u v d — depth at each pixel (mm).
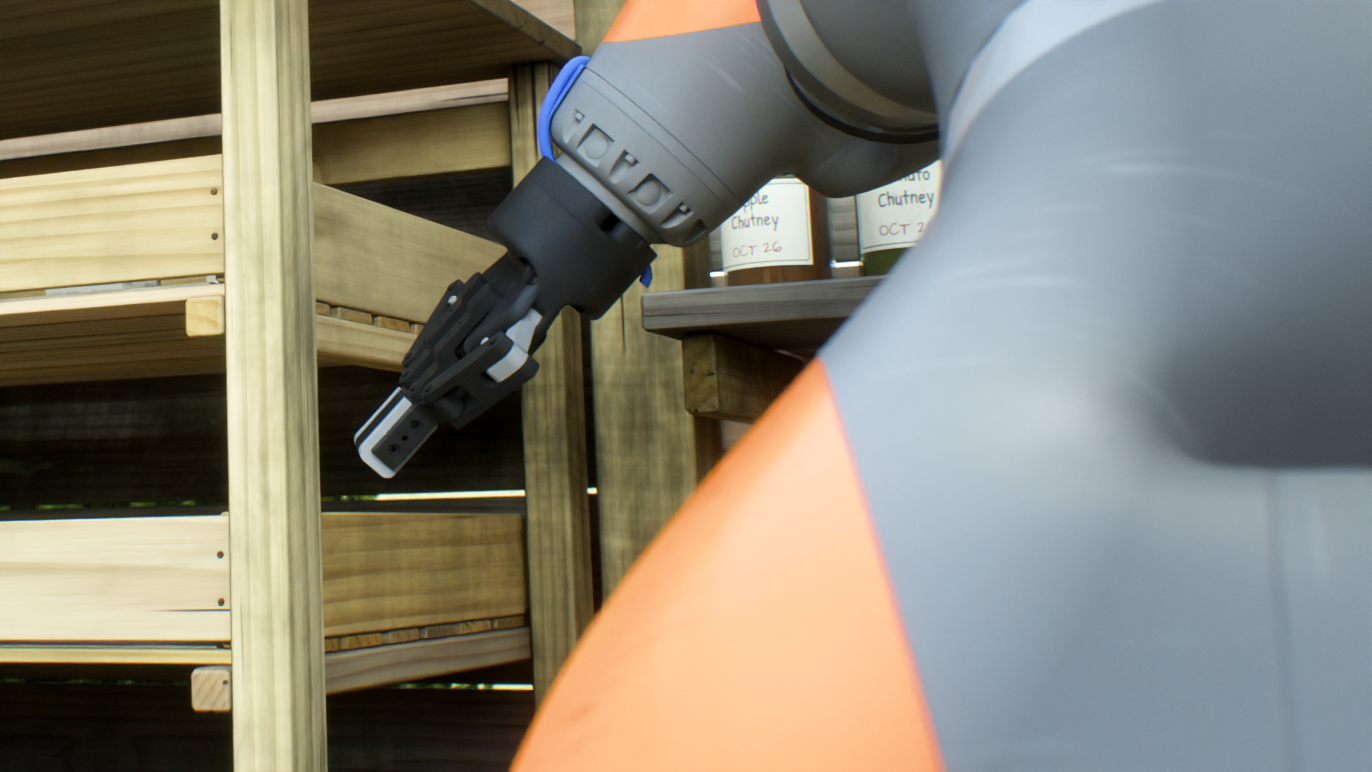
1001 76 470
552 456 1461
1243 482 308
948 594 300
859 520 329
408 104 1687
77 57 1470
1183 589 282
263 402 1063
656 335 1491
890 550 316
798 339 1369
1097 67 433
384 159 1579
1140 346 364
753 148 992
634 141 991
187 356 1455
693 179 991
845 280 1240
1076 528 302
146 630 1093
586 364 1590
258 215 1079
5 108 1636
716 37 979
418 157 1567
